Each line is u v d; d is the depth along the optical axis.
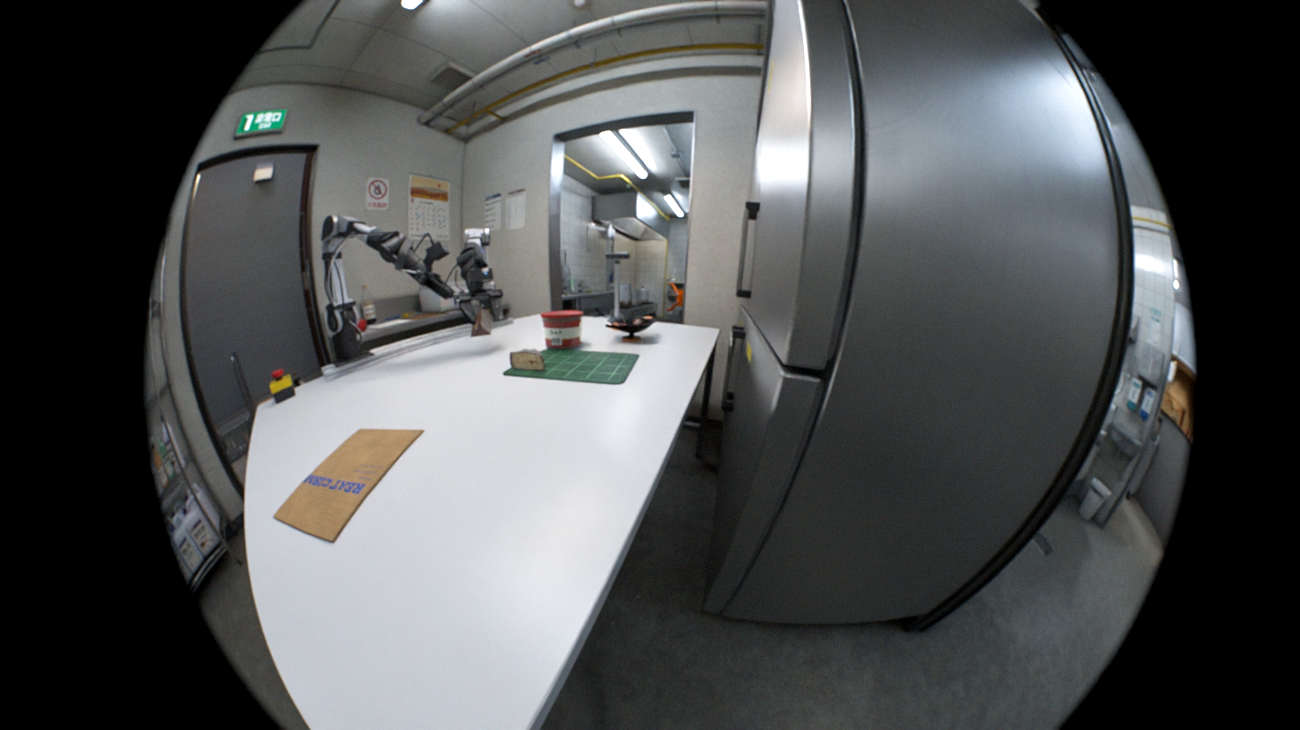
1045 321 0.132
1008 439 0.199
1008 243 0.130
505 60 0.651
